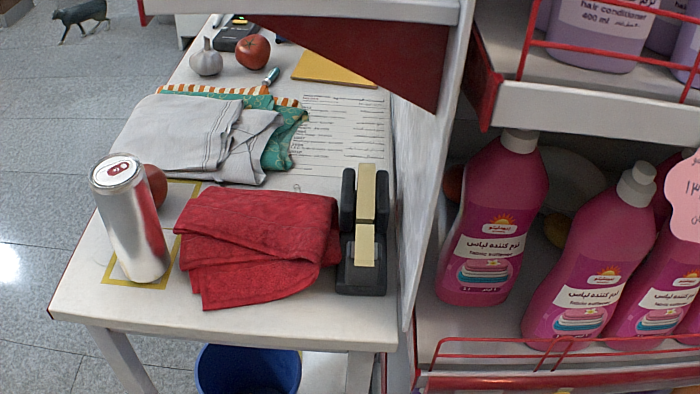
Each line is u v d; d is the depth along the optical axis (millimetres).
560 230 685
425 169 423
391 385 918
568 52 327
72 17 2822
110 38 2968
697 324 554
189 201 624
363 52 350
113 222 475
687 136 324
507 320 618
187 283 553
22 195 1909
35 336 1444
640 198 424
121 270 560
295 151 730
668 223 476
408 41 343
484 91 329
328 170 703
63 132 2233
